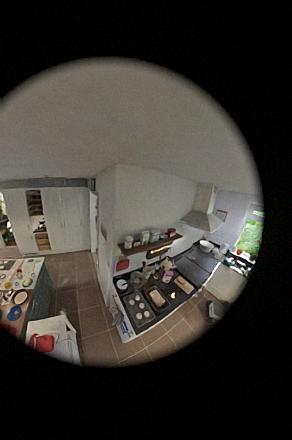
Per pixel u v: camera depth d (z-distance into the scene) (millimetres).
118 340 879
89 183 2455
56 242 2565
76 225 2628
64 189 2234
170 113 158
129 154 499
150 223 1056
